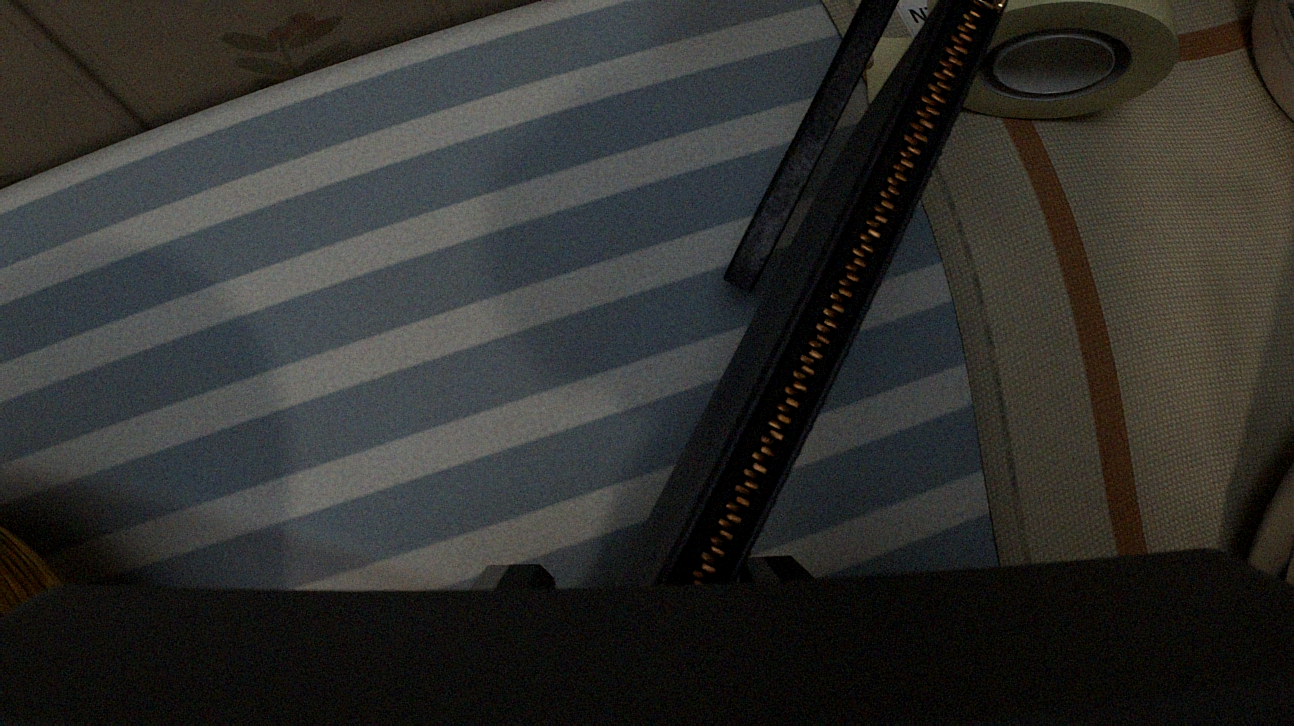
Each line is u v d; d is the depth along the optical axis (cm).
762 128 21.9
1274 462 20.7
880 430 20.6
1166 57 18.4
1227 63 22.9
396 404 20.3
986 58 20.8
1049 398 20.8
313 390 20.3
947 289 21.3
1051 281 21.4
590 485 20.1
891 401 20.7
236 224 20.9
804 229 14.6
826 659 5.1
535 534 19.8
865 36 17.6
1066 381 20.8
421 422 20.2
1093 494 20.3
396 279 20.8
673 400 20.5
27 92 29.4
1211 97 22.7
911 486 20.4
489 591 6.3
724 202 21.5
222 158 21.3
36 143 32.4
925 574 6.4
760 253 18.1
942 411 20.7
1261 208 22.1
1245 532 20.4
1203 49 22.9
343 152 21.4
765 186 21.6
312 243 20.9
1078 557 20.1
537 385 20.5
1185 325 21.3
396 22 34.5
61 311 20.4
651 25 22.3
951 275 21.3
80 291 20.5
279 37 32.6
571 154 21.6
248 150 21.3
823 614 5.7
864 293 11.0
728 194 21.5
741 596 6.1
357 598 6.2
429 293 20.8
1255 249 21.8
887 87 14.0
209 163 21.2
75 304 20.4
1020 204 21.7
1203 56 22.9
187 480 19.7
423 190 21.3
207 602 6.0
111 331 20.3
